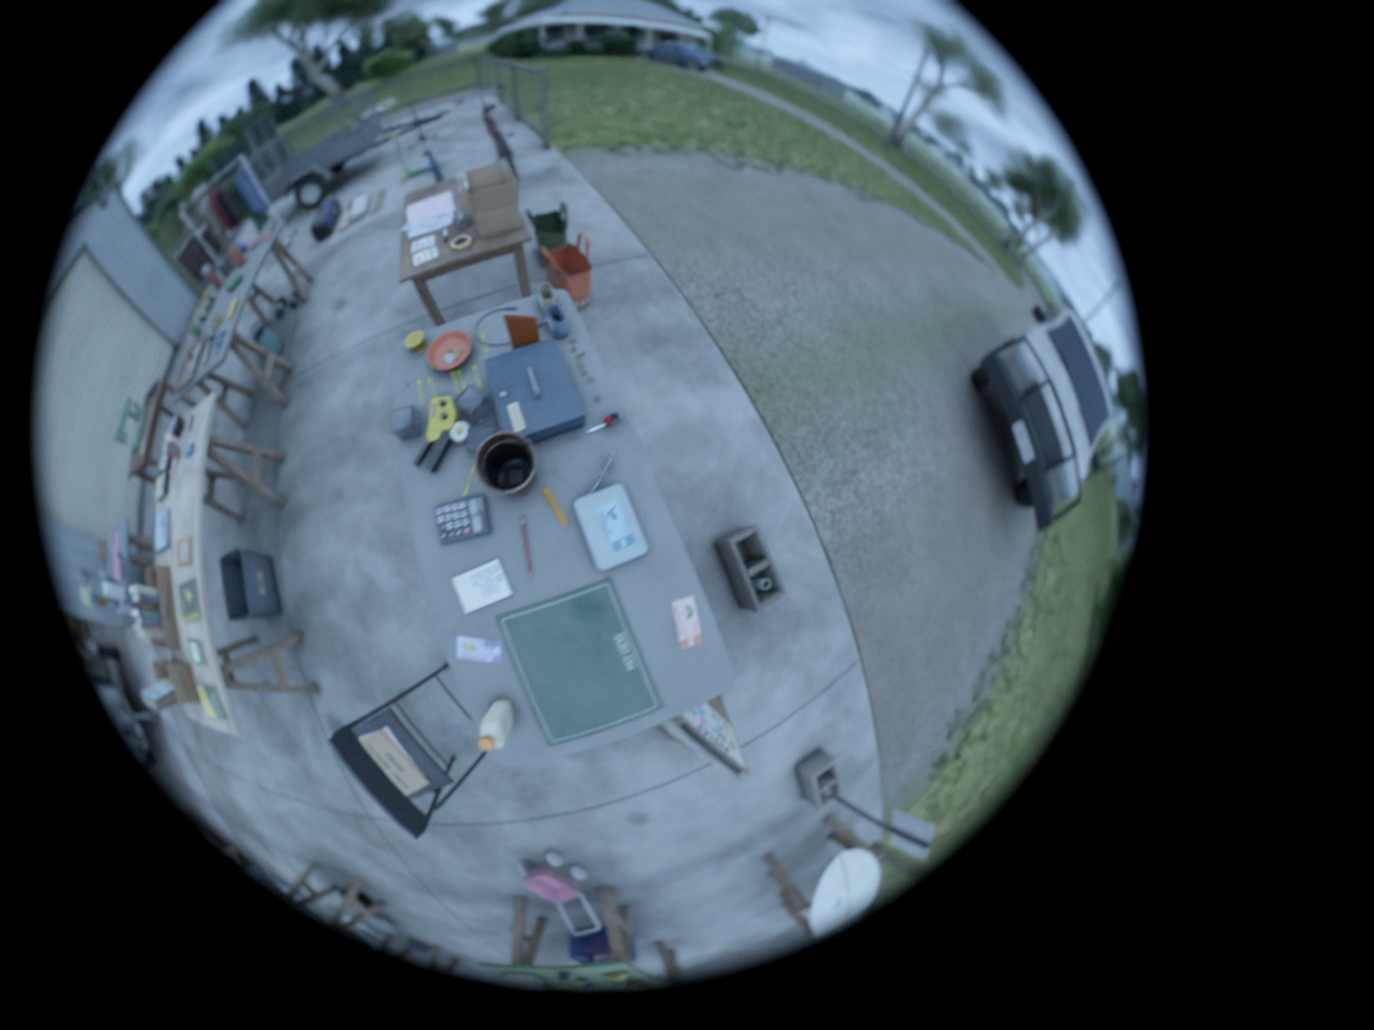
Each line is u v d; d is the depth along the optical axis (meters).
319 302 2.273
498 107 4.768
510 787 0.992
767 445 1.773
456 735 1.111
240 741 0.682
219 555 1.325
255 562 1.218
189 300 2.357
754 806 0.870
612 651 0.740
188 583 0.613
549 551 0.851
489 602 0.783
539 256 2.389
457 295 2.217
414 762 0.728
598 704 0.676
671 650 0.742
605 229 2.557
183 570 0.642
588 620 0.774
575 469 0.946
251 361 1.457
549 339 1.027
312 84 20.525
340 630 1.283
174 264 1.837
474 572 0.814
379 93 10.497
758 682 1.239
